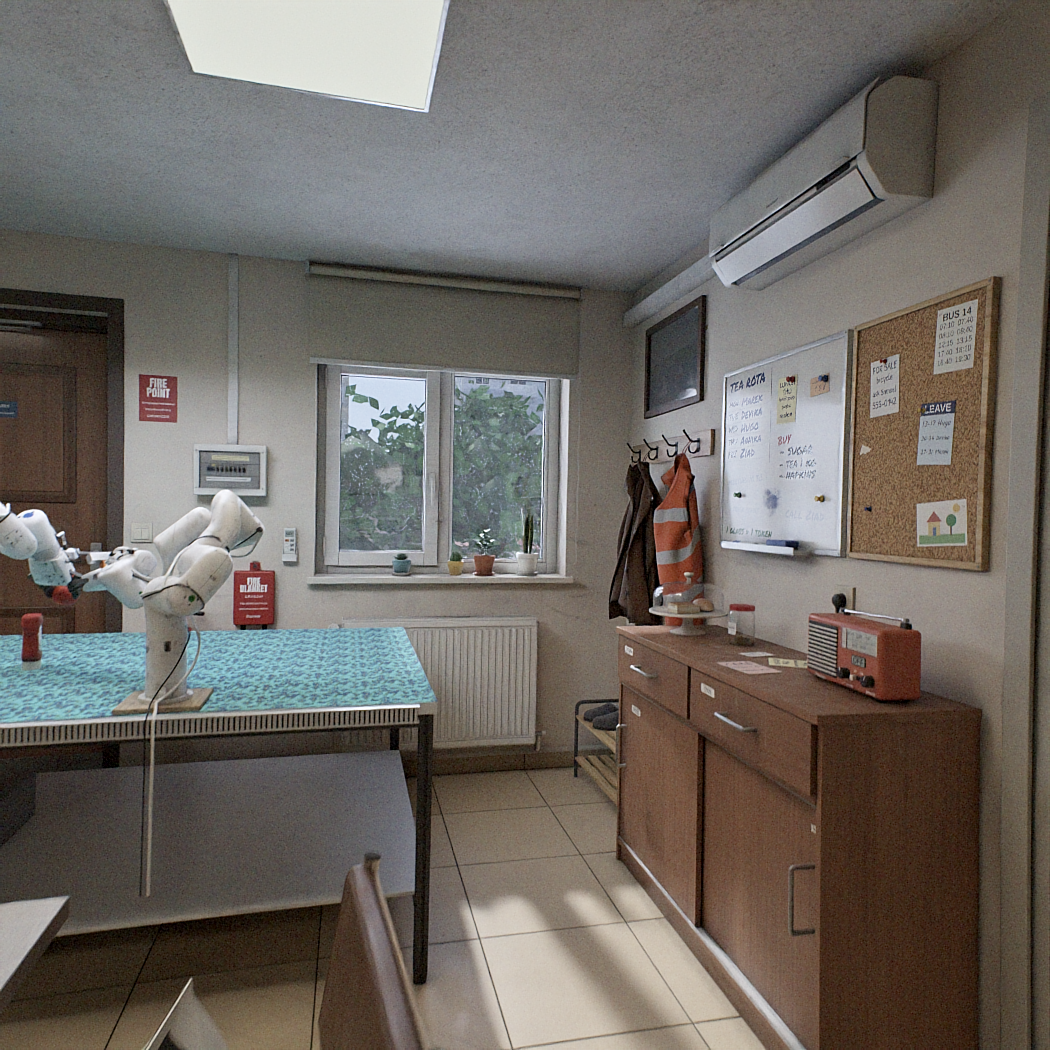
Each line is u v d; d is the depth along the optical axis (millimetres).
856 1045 1628
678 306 3270
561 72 1920
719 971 2044
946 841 1670
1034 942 1587
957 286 1787
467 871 2654
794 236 2170
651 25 1737
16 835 2387
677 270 3287
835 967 1613
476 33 1776
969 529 1717
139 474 3275
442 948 2196
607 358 3752
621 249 3163
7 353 3325
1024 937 1588
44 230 3142
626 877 2637
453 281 3508
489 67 1906
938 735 1660
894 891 1643
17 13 1777
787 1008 1770
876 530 2009
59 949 2188
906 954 1653
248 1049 1795
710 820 2135
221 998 1973
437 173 2495
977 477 1699
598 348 3740
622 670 2696
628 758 2684
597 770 3708
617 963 2142
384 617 3475
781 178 2154
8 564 3344
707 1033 1874
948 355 1786
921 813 1654
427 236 3061
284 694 2067
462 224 2925
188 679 2230
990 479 1680
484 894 2500
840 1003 1618
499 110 2102
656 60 1866
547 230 2968
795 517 2369
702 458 3022
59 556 2249
